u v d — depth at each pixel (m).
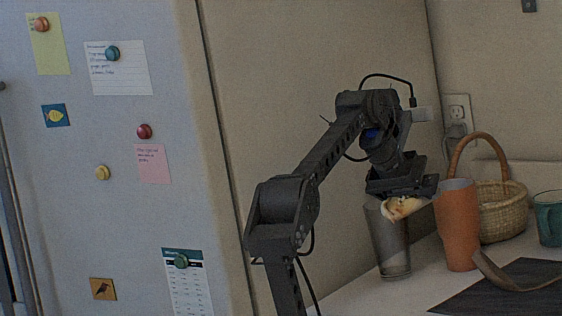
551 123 3.390
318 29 3.190
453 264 3.145
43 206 3.245
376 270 3.240
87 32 3.023
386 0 3.363
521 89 3.410
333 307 3.076
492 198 3.415
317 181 2.557
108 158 3.089
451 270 3.154
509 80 3.422
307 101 3.169
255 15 3.043
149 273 3.115
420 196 2.905
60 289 3.289
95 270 3.207
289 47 3.122
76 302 3.271
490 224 3.250
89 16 3.007
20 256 3.245
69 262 3.248
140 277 3.133
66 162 3.165
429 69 3.490
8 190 3.215
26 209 3.280
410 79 3.436
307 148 3.172
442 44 3.498
